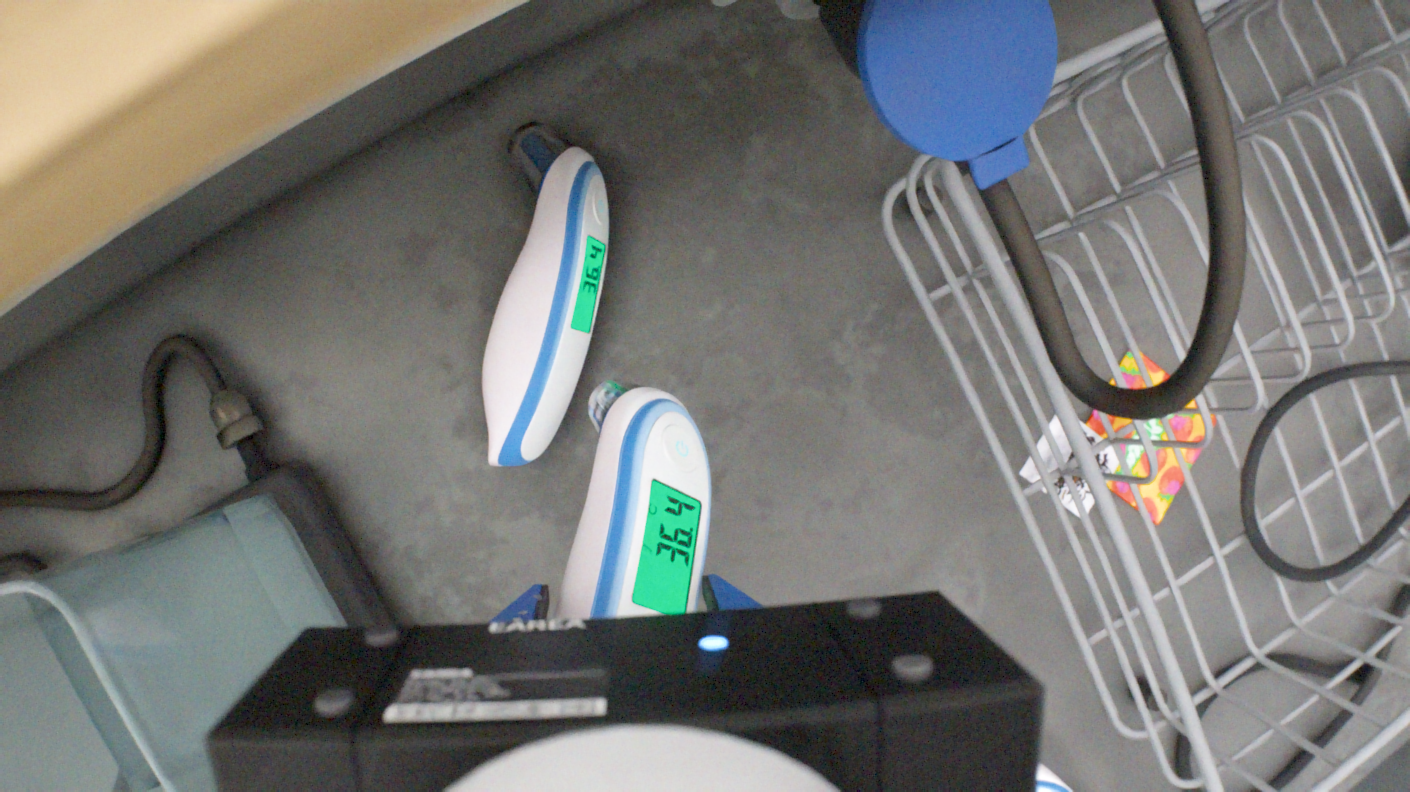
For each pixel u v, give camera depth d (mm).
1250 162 423
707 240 410
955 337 417
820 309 413
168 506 400
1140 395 220
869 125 413
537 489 408
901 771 126
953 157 222
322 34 67
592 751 103
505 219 405
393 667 146
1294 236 402
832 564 416
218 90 66
